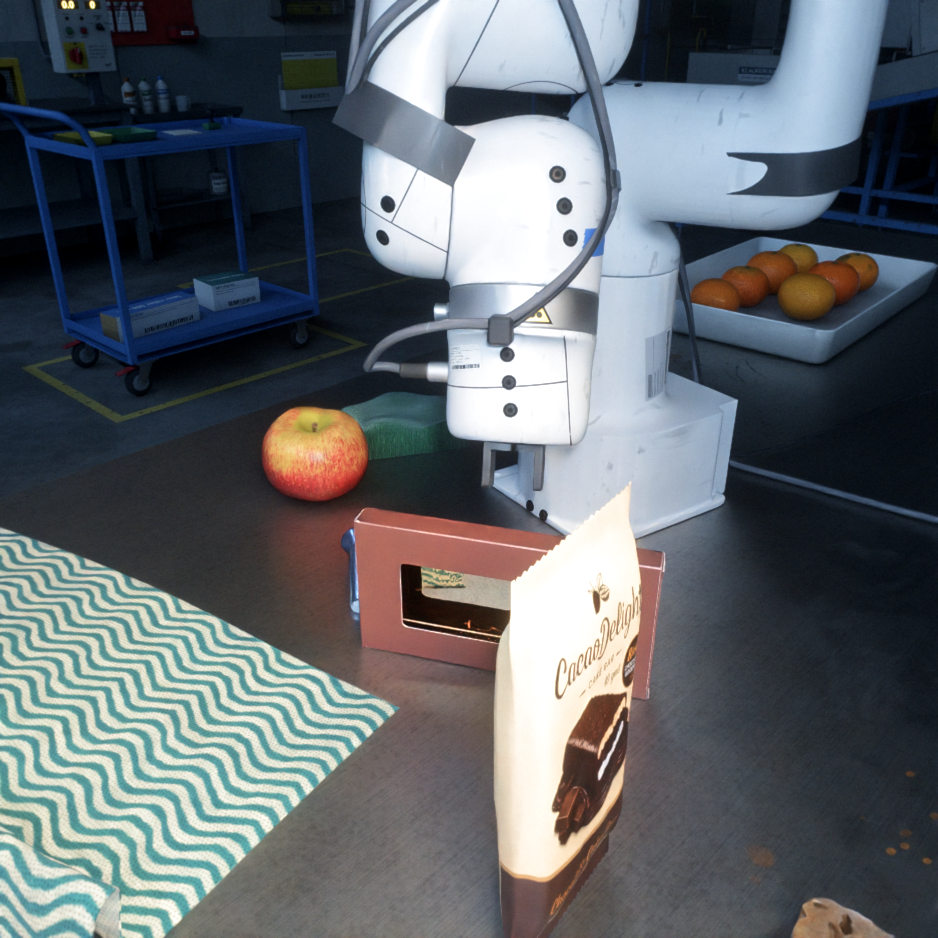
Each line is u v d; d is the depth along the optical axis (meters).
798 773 0.431
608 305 0.576
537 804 0.298
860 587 0.570
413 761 0.438
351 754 0.442
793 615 0.544
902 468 0.718
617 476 0.605
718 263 1.191
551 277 0.432
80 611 0.544
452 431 0.471
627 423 0.606
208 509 0.658
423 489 0.685
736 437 0.770
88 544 0.614
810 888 0.375
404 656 0.509
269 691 0.480
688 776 0.429
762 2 9.463
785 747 0.446
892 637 0.525
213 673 0.493
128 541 0.618
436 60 0.405
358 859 0.387
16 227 4.384
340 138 6.272
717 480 0.670
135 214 4.681
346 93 0.426
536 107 7.521
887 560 0.598
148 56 5.147
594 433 0.594
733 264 1.223
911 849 0.392
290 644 0.518
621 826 0.403
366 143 0.430
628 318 0.578
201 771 0.430
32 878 0.329
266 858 0.388
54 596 0.558
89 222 4.523
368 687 0.485
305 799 0.417
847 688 0.485
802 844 0.395
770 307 1.095
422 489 0.685
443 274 0.457
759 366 0.923
